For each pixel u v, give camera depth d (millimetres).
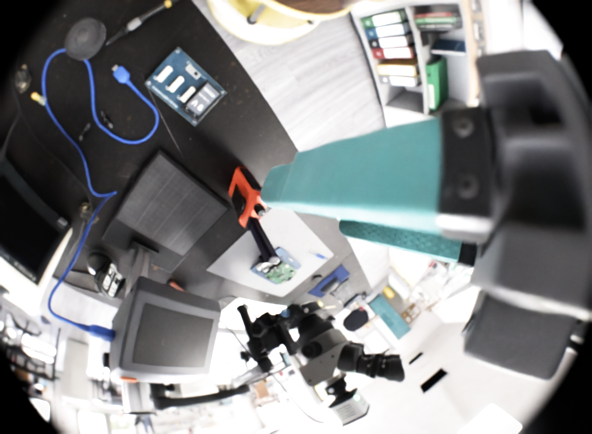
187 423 2550
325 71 915
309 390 523
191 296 138
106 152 176
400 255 2666
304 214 451
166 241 297
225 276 441
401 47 657
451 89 780
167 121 208
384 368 208
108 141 170
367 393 3357
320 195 55
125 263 281
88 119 134
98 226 216
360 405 194
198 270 390
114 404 714
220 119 247
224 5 381
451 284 2264
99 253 230
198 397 262
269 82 833
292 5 335
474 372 950
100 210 208
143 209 244
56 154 118
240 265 444
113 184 205
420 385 1780
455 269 2119
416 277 2585
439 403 971
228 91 227
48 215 124
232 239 389
